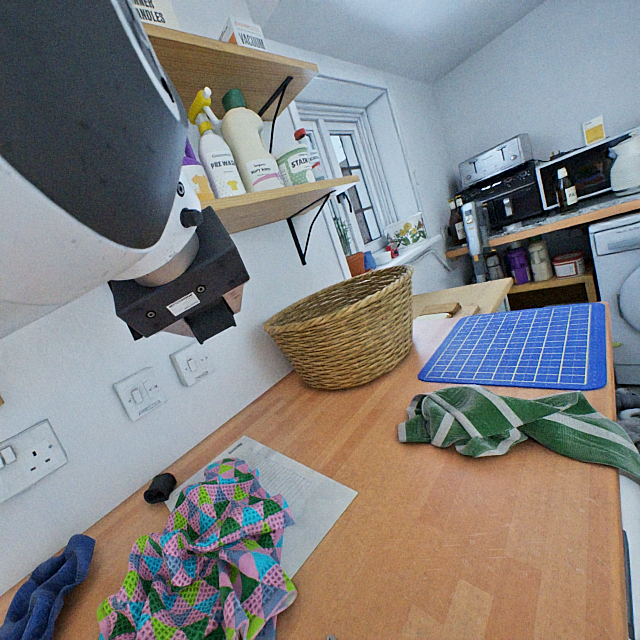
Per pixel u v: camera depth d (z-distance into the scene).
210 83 0.660
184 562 0.353
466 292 1.159
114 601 0.320
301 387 0.744
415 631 0.229
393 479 0.370
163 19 0.598
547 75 1.558
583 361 0.431
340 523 0.342
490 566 0.249
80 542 0.418
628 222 1.194
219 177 0.619
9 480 0.445
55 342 0.532
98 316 0.580
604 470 0.284
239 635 0.269
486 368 0.508
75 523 0.523
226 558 0.327
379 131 1.567
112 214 0.051
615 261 1.252
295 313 0.876
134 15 0.063
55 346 0.532
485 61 1.704
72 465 0.529
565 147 1.607
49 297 0.063
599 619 0.198
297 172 0.739
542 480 0.298
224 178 0.623
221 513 0.395
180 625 0.289
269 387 0.826
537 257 1.595
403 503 0.334
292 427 0.581
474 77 1.763
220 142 0.626
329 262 1.055
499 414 0.351
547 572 0.231
